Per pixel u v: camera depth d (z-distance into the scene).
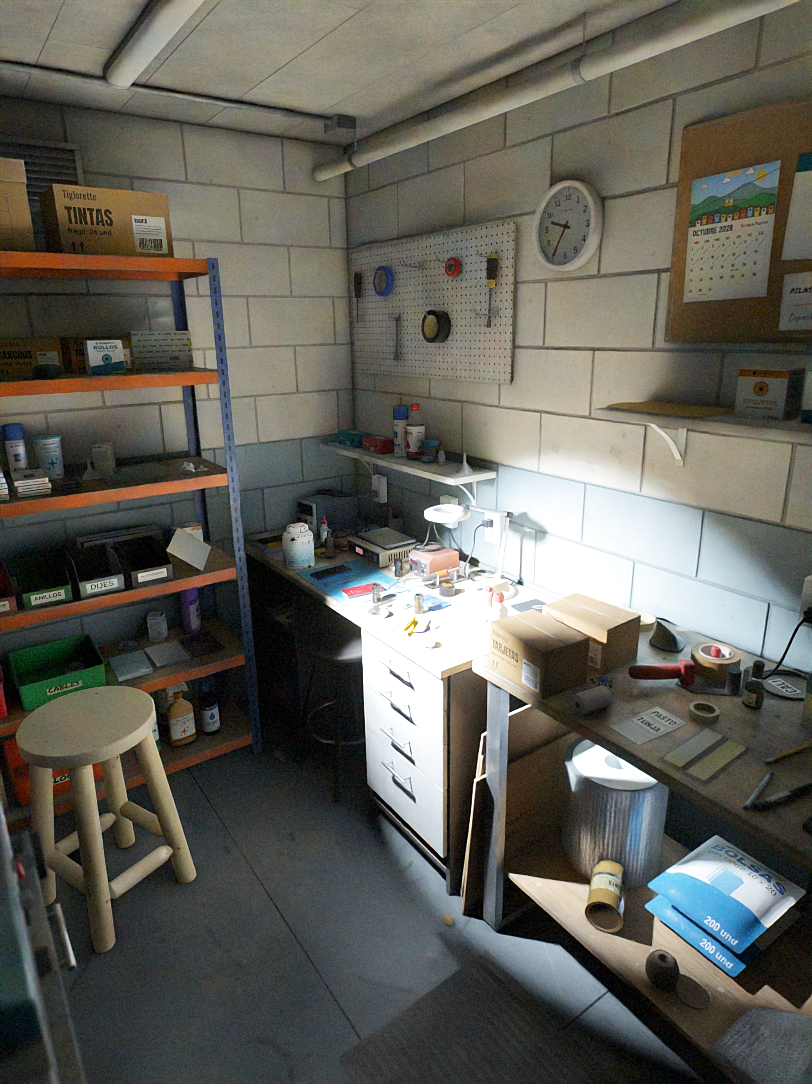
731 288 1.604
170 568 2.421
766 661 1.700
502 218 2.186
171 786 2.592
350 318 3.038
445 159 2.349
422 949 1.896
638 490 1.940
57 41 1.768
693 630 1.874
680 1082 1.553
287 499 3.061
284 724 2.984
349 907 2.037
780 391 1.458
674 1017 1.475
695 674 1.644
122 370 2.241
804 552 1.590
